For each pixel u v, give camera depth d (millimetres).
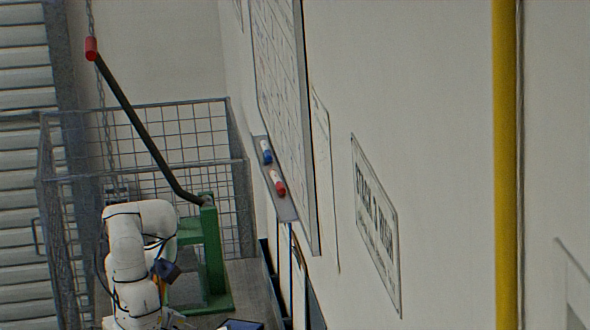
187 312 3807
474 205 1419
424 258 1729
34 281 5397
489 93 1298
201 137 5384
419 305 1806
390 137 1859
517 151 1226
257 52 3557
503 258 1244
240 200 4651
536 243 1203
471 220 1441
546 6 1084
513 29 1154
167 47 5200
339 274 2598
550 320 1190
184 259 3834
